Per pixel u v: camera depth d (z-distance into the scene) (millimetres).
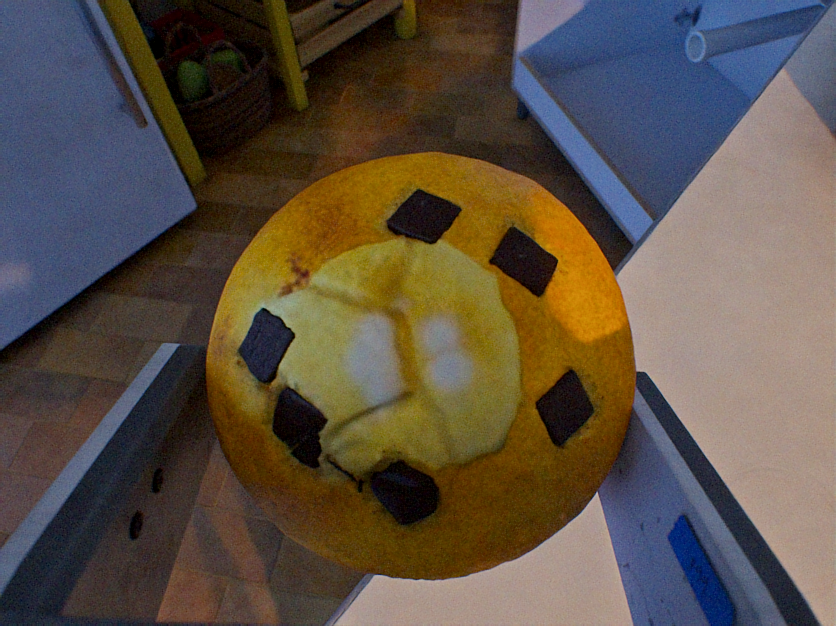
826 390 280
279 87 1759
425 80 1751
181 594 955
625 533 97
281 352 85
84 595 63
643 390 103
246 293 94
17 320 1180
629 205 1190
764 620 62
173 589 959
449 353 81
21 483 1073
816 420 271
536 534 93
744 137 388
